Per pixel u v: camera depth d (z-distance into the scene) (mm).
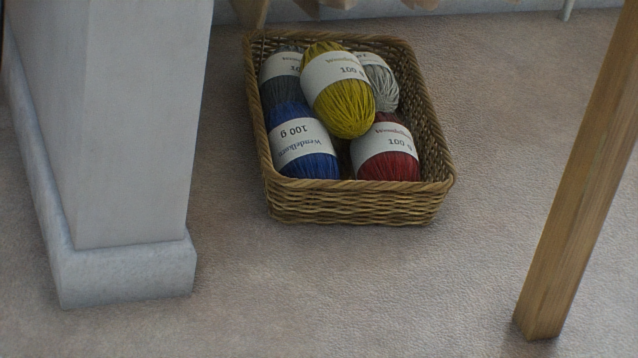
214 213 1651
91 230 1439
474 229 1709
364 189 1614
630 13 1306
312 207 1630
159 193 1436
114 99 1334
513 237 1709
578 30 2138
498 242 1696
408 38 2037
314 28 2016
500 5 2134
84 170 1381
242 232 1632
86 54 1291
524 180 1807
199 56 1333
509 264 1667
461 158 1822
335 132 1676
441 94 1934
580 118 1944
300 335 1513
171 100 1358
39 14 1534
